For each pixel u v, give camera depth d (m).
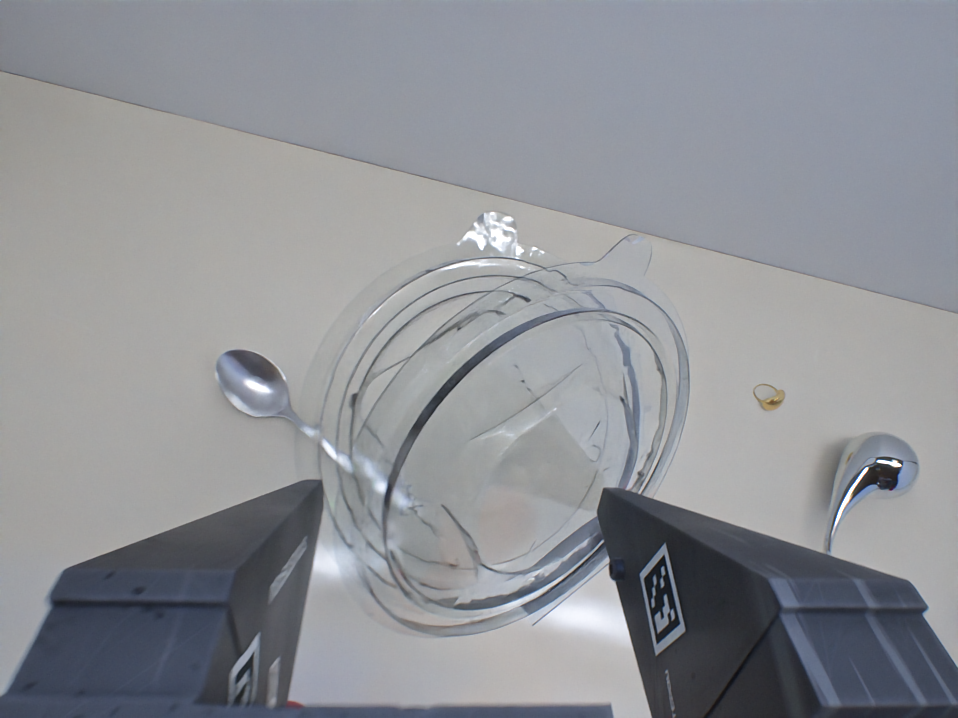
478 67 0.432
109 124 0.543
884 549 0.477
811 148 0.431
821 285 0.559
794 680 0.093
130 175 0.527
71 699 0.076
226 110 0.533
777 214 0.499
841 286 0.561
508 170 0.523
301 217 0.529
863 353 0.538
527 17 0.388
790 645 0.095
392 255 0.525
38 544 0.418
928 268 0.517
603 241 0.552
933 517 0.491
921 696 0.089
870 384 0.528
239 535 0.115
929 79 0.365
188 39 0.468
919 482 0.500
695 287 0.545
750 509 0.478
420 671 0.415
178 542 0.108
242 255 0.511
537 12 0.383
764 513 0.478
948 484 0.502
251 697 0.106
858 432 0.511
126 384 0.463
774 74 0.385
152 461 0.445
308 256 0.517
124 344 0.474
